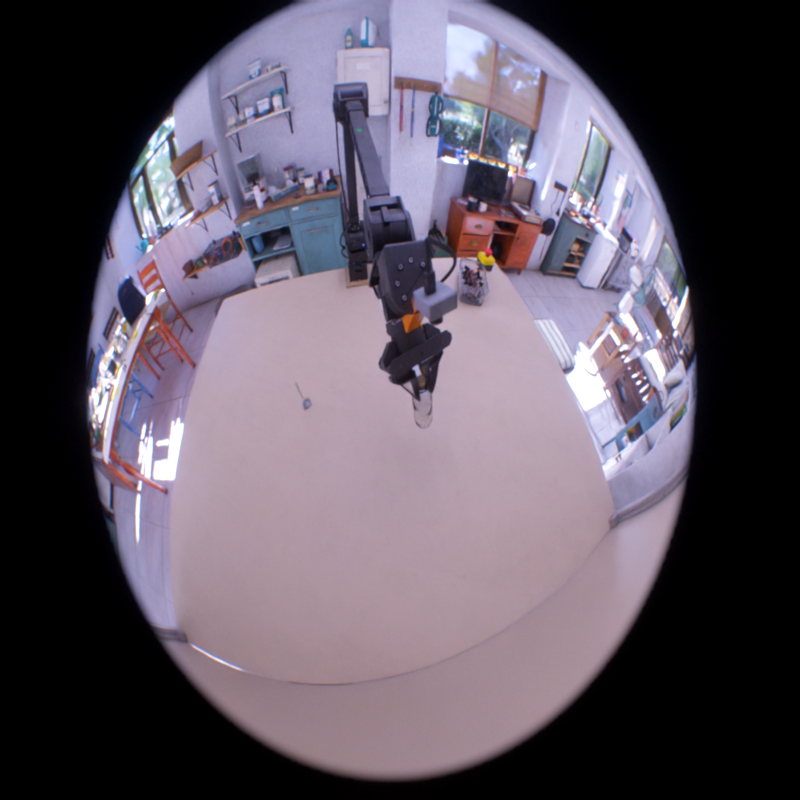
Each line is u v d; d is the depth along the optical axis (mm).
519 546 403
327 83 1014
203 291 1931
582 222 1816
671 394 905
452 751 76
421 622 339
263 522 416
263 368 624
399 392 596
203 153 878
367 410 567
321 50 782
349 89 307
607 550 301
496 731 81
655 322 2655
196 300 1965
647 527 193
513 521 432
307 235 1532
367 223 277
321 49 775
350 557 399
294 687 233
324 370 625
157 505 922
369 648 311
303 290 814
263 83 822
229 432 514
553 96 984
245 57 534
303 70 871
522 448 521
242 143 1116
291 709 163
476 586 370
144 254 1187
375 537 421
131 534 673
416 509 452
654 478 381
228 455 483
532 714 74
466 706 156
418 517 443
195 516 390
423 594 367
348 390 595
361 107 313
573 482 465
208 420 526
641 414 853
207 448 484
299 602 345
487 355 673
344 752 89
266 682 221
